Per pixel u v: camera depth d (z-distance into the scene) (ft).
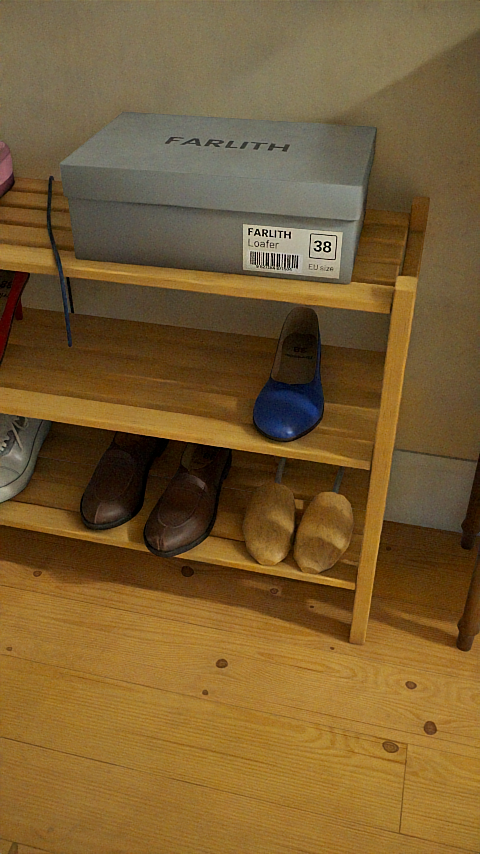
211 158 2.809
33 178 3.802
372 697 3.504
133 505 3.838
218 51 3.263
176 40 3.278
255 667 3.631
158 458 4.230
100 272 2.911
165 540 3.581
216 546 3.702
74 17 3.325
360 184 2.597
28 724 3.396
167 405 3.427
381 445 3.034
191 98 3.400
